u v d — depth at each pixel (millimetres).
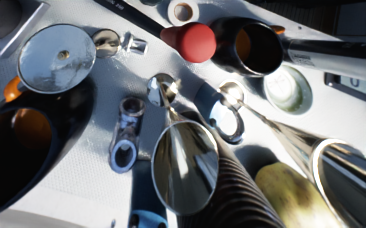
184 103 201
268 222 95
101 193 171
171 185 95
